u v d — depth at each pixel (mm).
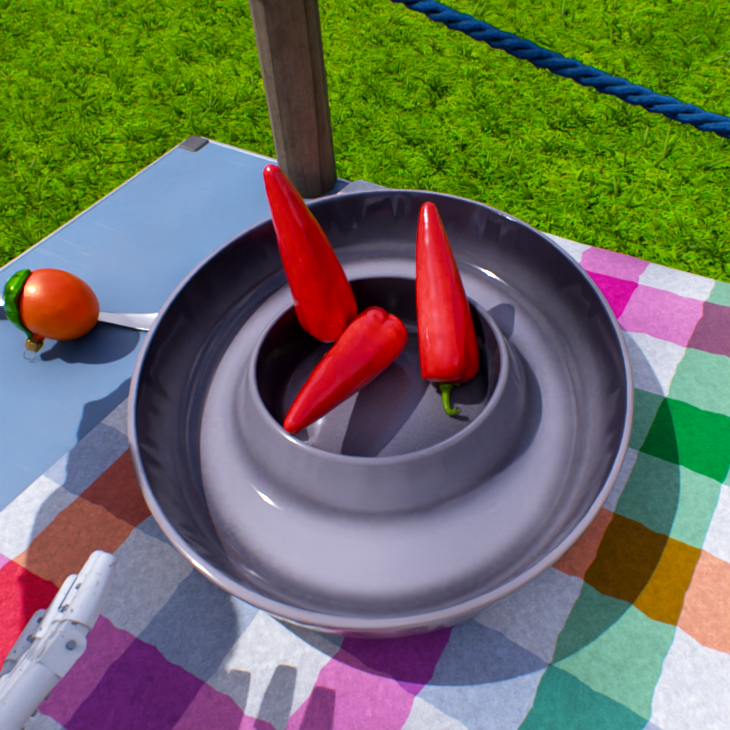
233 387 509
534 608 402
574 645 388
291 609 350
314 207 586
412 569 409
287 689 382
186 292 525
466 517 429
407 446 471
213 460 471
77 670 397
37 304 531
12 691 265
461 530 424
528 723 363
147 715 378
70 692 389
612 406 439
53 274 545
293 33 584
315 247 465
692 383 501
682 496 444
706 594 401
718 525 430
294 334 521
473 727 364
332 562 416
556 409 481
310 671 387
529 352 518
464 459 429
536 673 379
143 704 382
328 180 696
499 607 404
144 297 613
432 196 582
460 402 493
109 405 532
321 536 427
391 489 421
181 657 397
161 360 491
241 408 478
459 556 413
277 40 587
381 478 418
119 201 714
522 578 354
